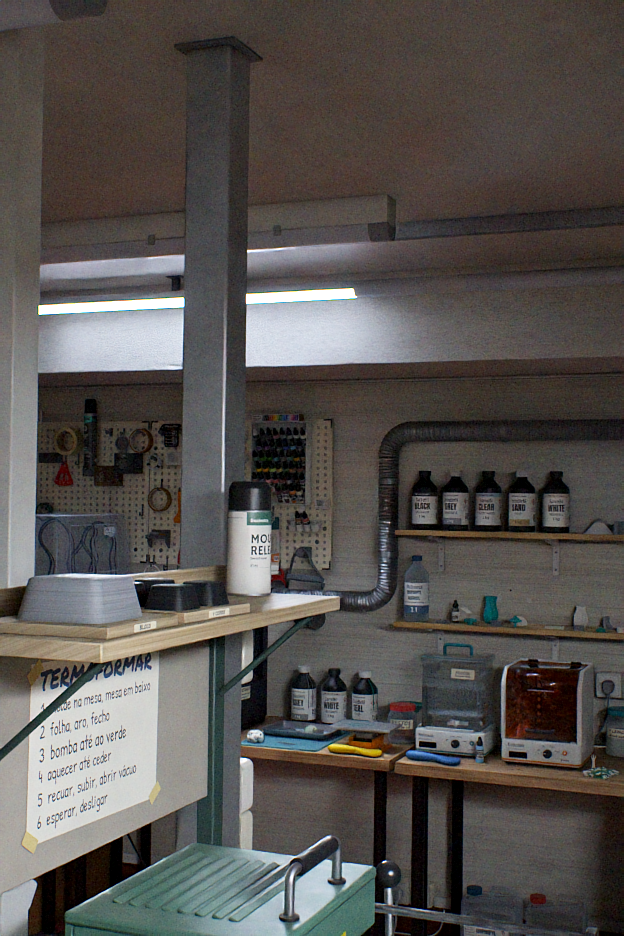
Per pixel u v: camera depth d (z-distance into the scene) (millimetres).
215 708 1859
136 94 2289
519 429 4285
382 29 1954
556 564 4306
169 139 2579
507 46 2021
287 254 3803
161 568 4911
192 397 2015
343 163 2749
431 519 4372
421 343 4023
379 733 4298
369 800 4554
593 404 4287
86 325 4508
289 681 4689
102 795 1586
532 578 4350
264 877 1587
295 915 1430
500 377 4401
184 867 1625
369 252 3756
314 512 4646
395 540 4465
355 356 4108
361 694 4372
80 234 3347
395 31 1962
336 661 4619
